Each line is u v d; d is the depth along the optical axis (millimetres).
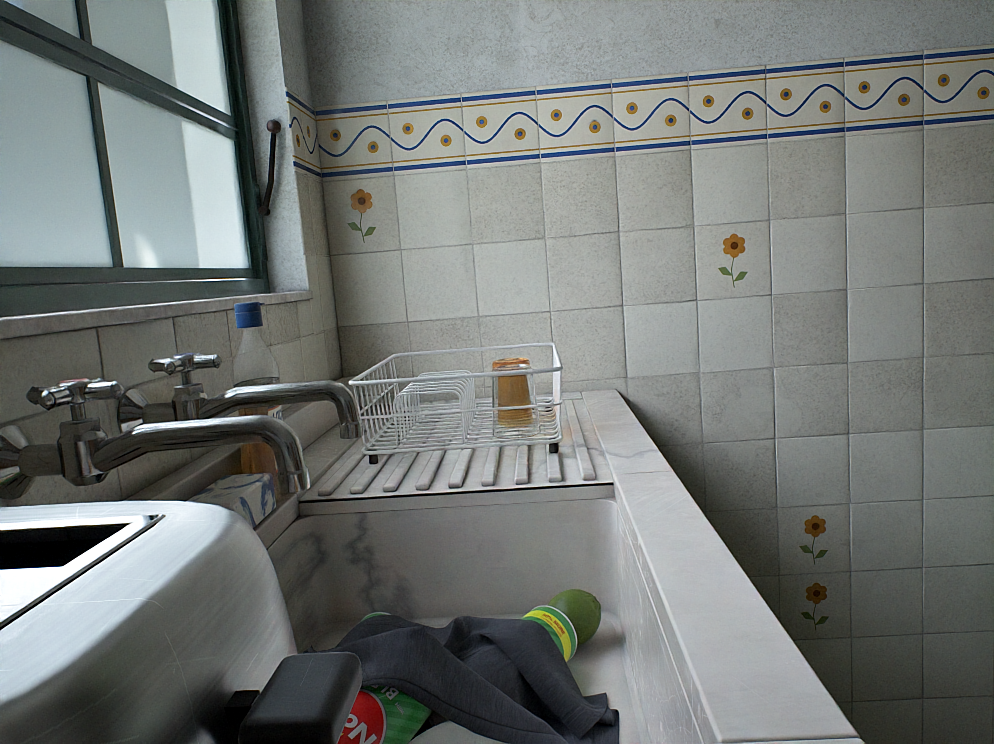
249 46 1313
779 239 1471
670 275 1492
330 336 1488
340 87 1479
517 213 1492
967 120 1421
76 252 821
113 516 231
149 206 986
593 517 913
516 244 1500
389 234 1511
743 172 1457
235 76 1294
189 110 1113
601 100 1452
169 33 1076
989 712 1584
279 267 1366
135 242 945
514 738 562
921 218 1450
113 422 716
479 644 743
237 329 1028
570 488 911
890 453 1518
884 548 1547
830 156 1443
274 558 837
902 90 1419
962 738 1596
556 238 1494
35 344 612
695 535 685
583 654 833
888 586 1558
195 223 1119
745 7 1418
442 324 1532
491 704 584
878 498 1532
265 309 1142
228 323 1000
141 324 779
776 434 1526
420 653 593
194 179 1125
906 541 1542
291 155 1336
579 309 1513
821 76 1424
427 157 1486
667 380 1523
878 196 1449
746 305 1493
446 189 1493
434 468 1006
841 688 1595
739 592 562
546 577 925
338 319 1541
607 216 1483
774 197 1460
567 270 1502
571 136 1465
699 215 1473
